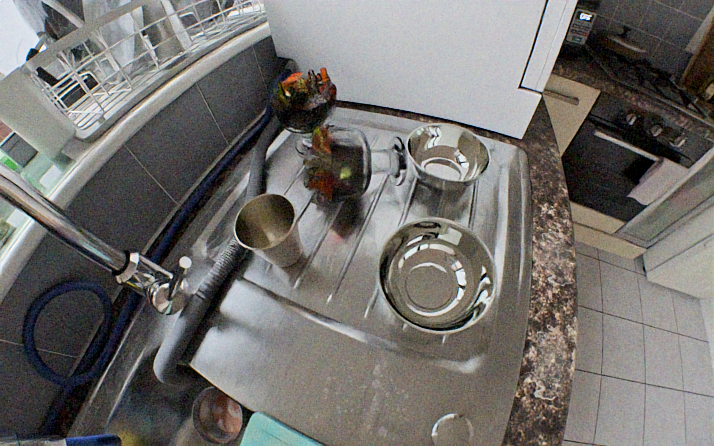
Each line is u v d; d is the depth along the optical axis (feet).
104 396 0.662
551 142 1.250
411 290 0.857
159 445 0.834
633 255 3.257
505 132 1.256
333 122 1.514
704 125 1.330
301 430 0.628
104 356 0.729
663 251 2.703
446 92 1.238
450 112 1.328
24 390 0.489
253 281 0.964
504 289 0.816
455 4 0.850
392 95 1.403
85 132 0.828
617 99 1.876
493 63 0.991
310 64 1.429
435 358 0.735
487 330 0.754
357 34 1.161
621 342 2.631
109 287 0.911
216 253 1.055
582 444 1.984
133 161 0.916
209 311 0.880
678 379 1.944
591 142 2.452
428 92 1.287
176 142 1.110
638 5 1.756
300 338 0.804
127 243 0.979
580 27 1.833
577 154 2.695
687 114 1.452
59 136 0.666
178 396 0.962
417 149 1.211
